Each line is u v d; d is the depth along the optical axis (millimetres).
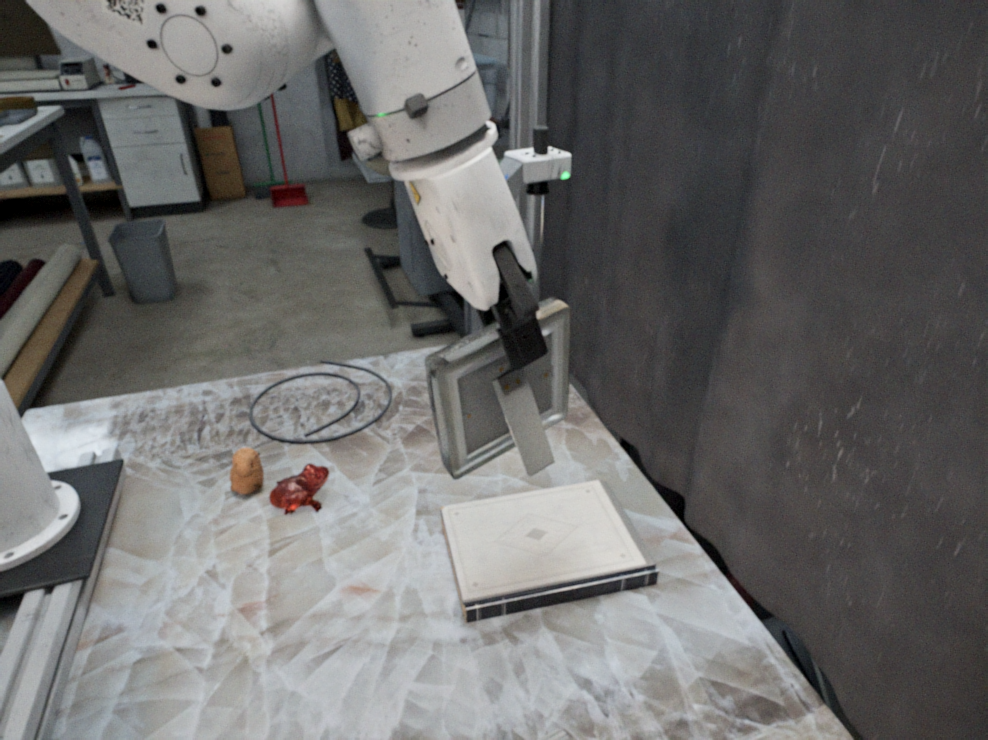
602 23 712
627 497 733
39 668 508
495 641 571
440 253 452
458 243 396
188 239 3946
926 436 410
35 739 483
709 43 546
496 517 678
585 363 919
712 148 559
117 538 684
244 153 4856
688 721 507
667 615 593
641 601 607
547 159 425
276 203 4601
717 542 661
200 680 541
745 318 550
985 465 366
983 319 362
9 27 3822
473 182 381
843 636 512
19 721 471
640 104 653
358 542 676
